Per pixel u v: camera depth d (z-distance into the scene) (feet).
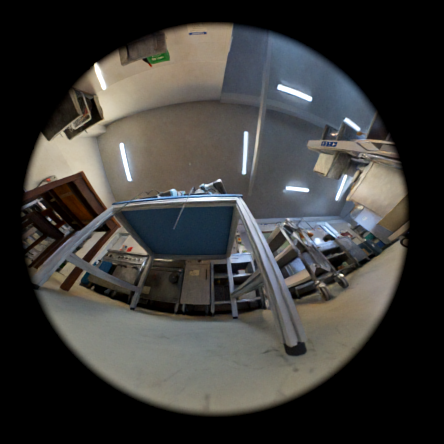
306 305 1.391
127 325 0.721
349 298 0.625
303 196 9.666
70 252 0.812
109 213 1.711
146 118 5.490
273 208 10.462
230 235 2.600
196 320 1.903
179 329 1.039
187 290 3.397
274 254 5.237
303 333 0.331
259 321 1.293
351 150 2.031
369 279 0.738
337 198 9.420
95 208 1.874
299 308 1.375
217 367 0.294
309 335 0.391
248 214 1.445
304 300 2.096
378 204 1.432
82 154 4.519
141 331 0.681
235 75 3.736
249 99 4.674
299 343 0.296
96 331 0.344
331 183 8.601
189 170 8.232
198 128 6.417
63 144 2.823
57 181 0.860
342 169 3.270
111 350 0.241
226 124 6.302
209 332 0.980
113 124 5.137
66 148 3.122
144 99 3.762
